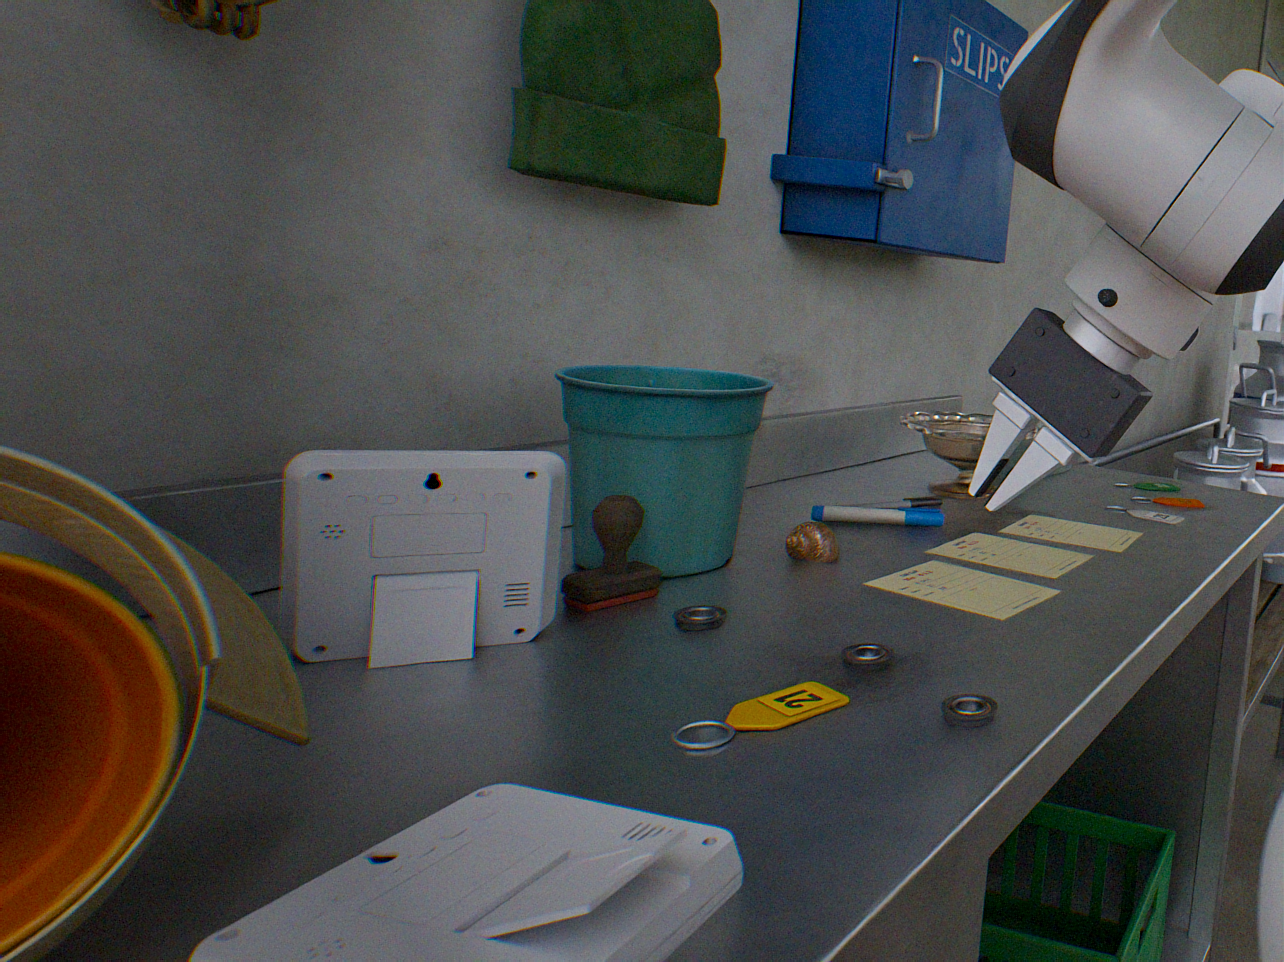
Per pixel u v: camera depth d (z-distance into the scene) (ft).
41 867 1.103
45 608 1.138
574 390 2.469
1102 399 2.019
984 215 4.373
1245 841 6.808
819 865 1.420
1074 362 2.035
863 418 4.345
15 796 1.206
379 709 1.717
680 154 2.919
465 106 2.517
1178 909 4.896
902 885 1.407
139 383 1.958
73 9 1.796
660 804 1.527
